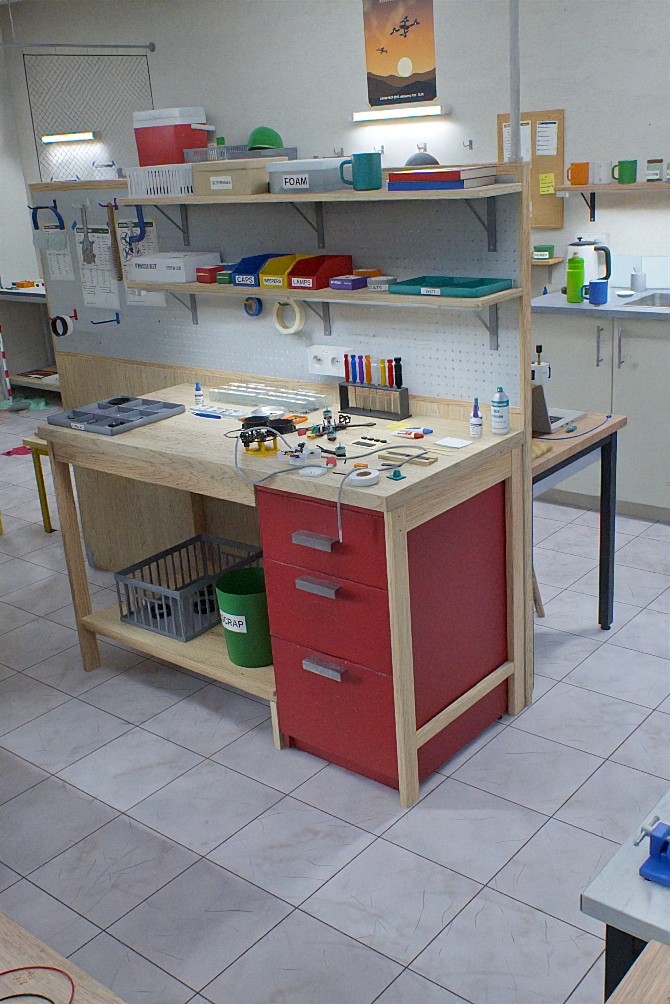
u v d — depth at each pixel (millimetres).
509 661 3016
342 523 2548
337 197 2756
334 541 2558
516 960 2182
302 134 5667
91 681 3454
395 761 2676
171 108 5791
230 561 3802
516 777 2789
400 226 2898
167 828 2684
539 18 4633
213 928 2332
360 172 2748
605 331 4300
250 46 5719
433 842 2559
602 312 4257
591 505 4653
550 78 4681
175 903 2417
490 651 2947
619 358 4250
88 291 3871
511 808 2665
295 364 3308
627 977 1169
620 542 4262
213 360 3547
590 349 4367
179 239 3480
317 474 2551
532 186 4880
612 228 4701
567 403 4512
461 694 2861
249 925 2333
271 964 2218
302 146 5691
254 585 3149
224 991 2157
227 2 5732
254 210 3228
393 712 2627
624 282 4731
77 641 3743
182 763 2960
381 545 2486
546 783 2755
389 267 2963
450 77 4998
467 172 2542
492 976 2146
